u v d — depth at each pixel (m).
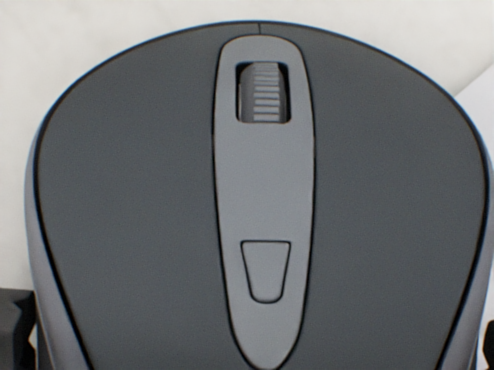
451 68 0.198
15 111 0.192
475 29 0.200
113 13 0.197
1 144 0.191
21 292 0.162
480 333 0.188
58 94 0.193
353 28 0.198
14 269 0.187
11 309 0.157
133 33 0.196
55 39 0.195
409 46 0.198
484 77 0.197
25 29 0.195
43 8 0.196
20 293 0.162
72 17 0.196
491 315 0.189
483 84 0.196
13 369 0.153
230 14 0.198
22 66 0.194
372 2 0.200
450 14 0.200
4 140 0.191
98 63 0.195
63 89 0.194
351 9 0.199
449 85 0.197
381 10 0.199
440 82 0.197
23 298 0.160
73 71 0.194
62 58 0.195
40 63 0.194
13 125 0.192
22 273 0.187
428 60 0.198
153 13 0.197
